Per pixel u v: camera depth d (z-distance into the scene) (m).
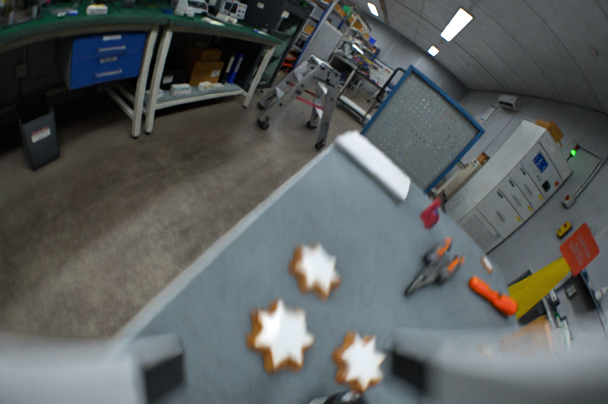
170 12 0.870
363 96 7.249
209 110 1.834
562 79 1.580
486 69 4.104
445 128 1.374
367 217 0.355
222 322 0.151
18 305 0.337
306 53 3.943
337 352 0.170
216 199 1.236
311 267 0.219
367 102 6.671
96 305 0.573
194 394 0.105
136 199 0.959
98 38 0.572
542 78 2.112
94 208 0.795
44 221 0.593
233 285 0.177
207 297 0.159
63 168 0.785
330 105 2.024
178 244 0.942
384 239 0.337
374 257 0.295
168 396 0.051
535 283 0.875
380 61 8.502
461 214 2.545
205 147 1.483
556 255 1.371
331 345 0.179
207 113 1.786
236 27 1.307
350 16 4.386
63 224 0.653
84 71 0.616
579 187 1.327
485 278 0.464
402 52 7.976
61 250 0.591
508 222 2.195
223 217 1.180
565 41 0.987
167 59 1.467
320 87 2.259
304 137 2.370
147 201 0.989
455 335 0.261
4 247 0.388
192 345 0.128
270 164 1.726
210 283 0.168
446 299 0.312
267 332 0.154
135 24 0.681
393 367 0.069
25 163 0.627
